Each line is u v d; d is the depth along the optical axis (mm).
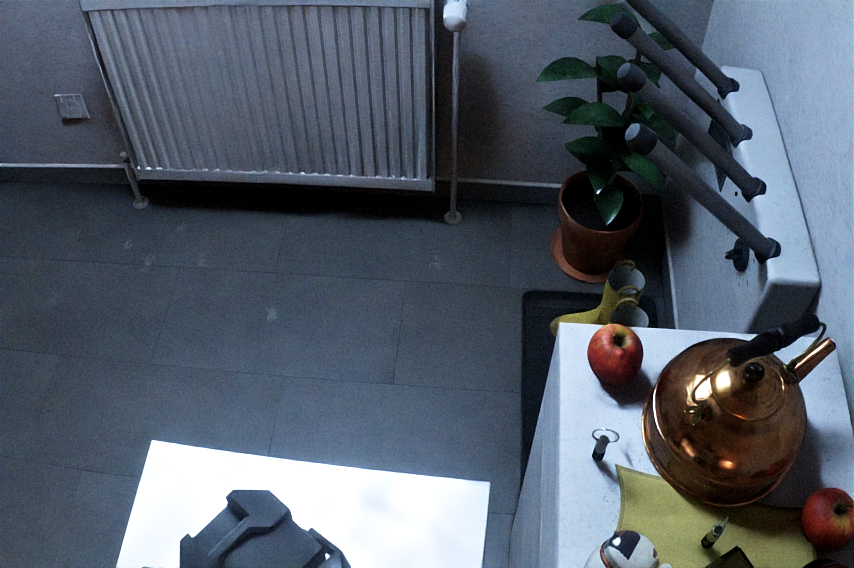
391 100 1861
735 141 1259
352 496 1084
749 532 840
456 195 2156
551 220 2222
